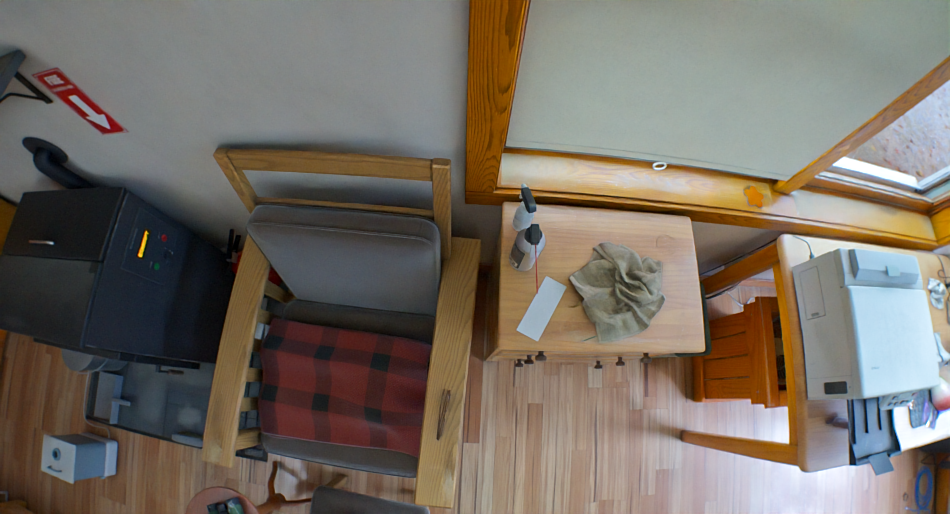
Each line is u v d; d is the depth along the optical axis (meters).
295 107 0.714
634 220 1.020
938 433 0.834
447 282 1.103
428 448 0.965
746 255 1.372
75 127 0.704
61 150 0.786
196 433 1.465
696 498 1.454
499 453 1.513
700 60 0.624
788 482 1.464
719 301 1.736
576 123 0.855
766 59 0.586
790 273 0.996
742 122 0.771
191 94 0.651
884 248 1.040
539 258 0.978
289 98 0.687
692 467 1.498
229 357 1.014
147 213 0.985
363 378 1.083
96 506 1.315
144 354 0.994
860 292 0.772
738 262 1.269
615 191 1.019
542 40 0.630
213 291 1.371
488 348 1.408
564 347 0.912
